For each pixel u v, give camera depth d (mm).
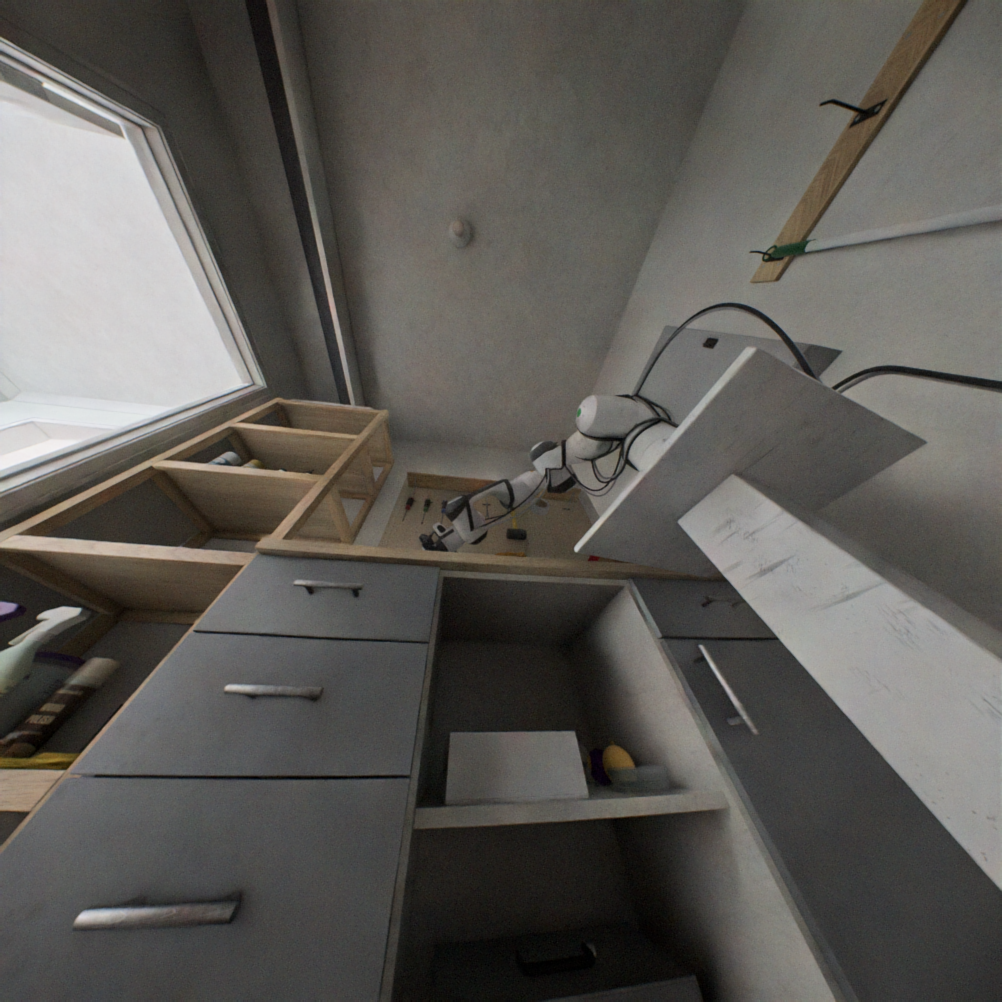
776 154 747
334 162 1103
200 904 216
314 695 345
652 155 1107
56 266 1295
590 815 336
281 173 1118
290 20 838
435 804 353
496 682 804
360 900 249
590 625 791
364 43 913
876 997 240
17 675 451
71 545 574
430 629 477
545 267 1365
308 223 1190
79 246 1249
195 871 247
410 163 1112
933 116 473
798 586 240
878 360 525
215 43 902
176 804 277
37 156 1055
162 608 799
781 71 746
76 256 1273
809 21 683
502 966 368
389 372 1713
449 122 1040
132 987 200
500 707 753
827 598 221
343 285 1377
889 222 521
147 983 202
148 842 255
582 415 592
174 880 241
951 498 429
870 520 519
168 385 1723
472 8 873
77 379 1677
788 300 694
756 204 796
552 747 417
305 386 1748
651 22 896
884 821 343
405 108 1013
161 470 865
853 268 571
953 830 148
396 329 1546
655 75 970
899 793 369
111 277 1334
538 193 1182
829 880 296
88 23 647
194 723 331
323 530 1103
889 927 273
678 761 449
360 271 1358
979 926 280
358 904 247
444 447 2029
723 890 355
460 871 515
